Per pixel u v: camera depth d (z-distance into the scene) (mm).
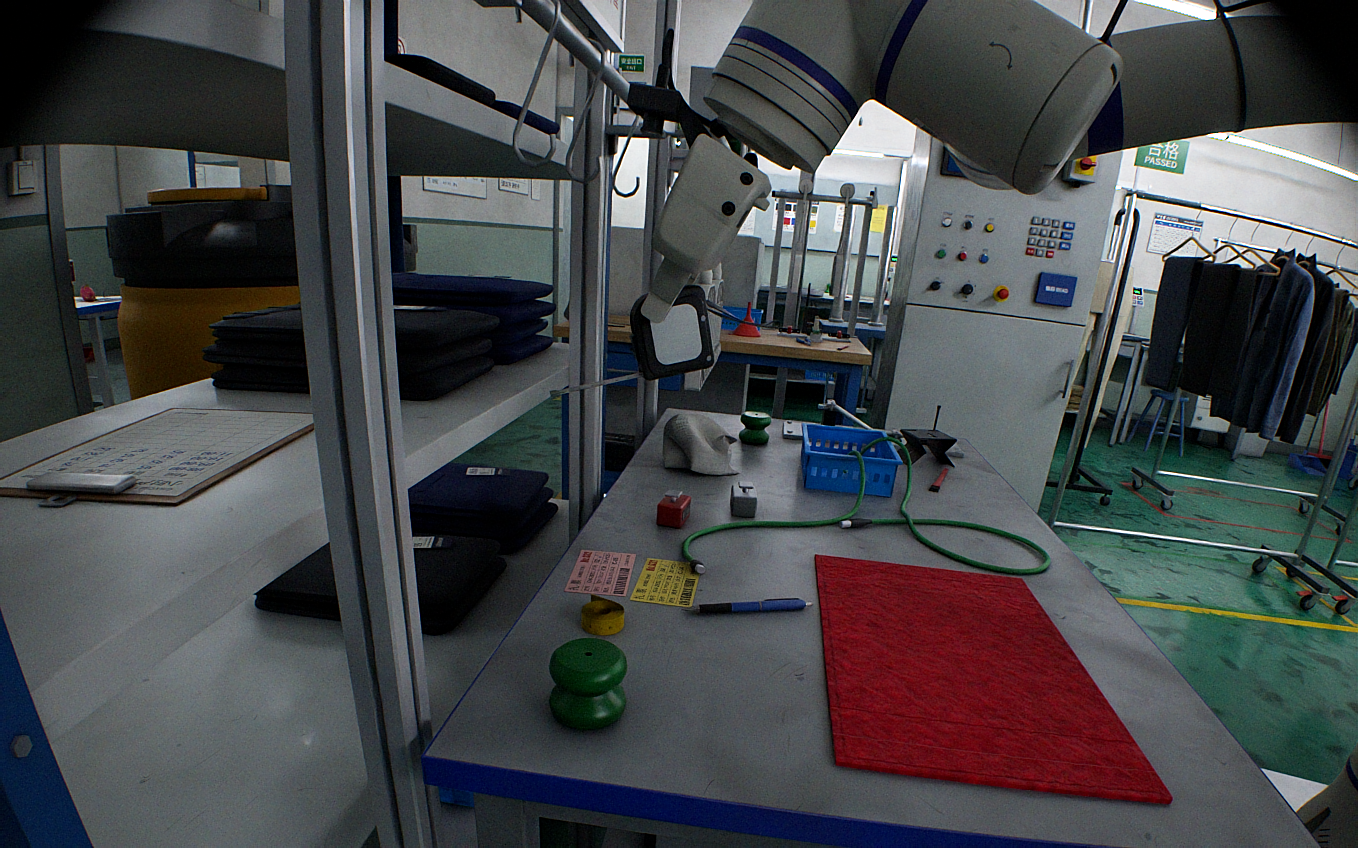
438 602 1071
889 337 2928
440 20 3510
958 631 708
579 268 910
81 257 5922
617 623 661
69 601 408
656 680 598
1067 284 2515
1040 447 2787
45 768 330
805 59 418
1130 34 452
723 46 5230
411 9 3212
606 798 485
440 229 3949
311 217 368
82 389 1844
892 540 935
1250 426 2598
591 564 798
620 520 930
